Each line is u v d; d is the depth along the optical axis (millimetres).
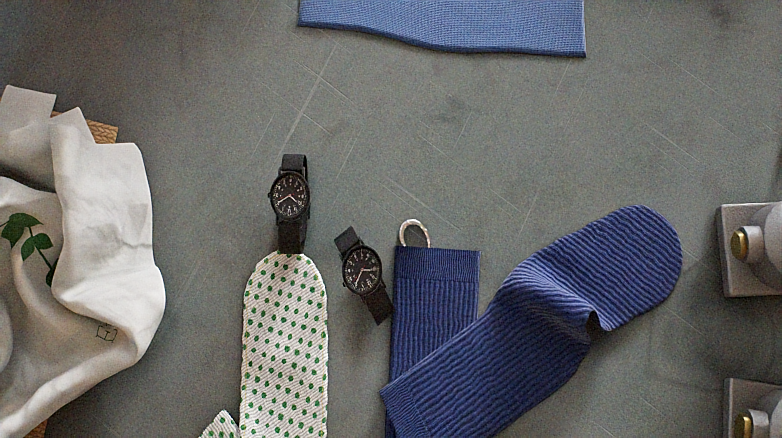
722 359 672
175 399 665
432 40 721
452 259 682
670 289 679
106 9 727
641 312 676
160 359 670
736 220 678
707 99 714
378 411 663
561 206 696
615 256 684
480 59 720
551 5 728
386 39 723
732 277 669
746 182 700
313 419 659
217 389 666
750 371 670
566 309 634
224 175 699
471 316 674
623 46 723
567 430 661
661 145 706
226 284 682
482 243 689
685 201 697
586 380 669
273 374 664
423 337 670
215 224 692
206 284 682
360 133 707
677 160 703
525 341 671
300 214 642
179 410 663
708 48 723
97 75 716
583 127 709
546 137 707
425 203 696
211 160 702
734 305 680
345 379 668
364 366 670
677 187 699
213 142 705
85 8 727
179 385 667
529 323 672
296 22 726
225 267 685
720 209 682
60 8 727
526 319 673
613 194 698
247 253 687
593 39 724
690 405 665
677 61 720
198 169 700
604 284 679
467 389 659
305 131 707
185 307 678
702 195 698
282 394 662
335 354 672
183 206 694
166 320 676
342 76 716
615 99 713
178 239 689
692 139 707
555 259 683
